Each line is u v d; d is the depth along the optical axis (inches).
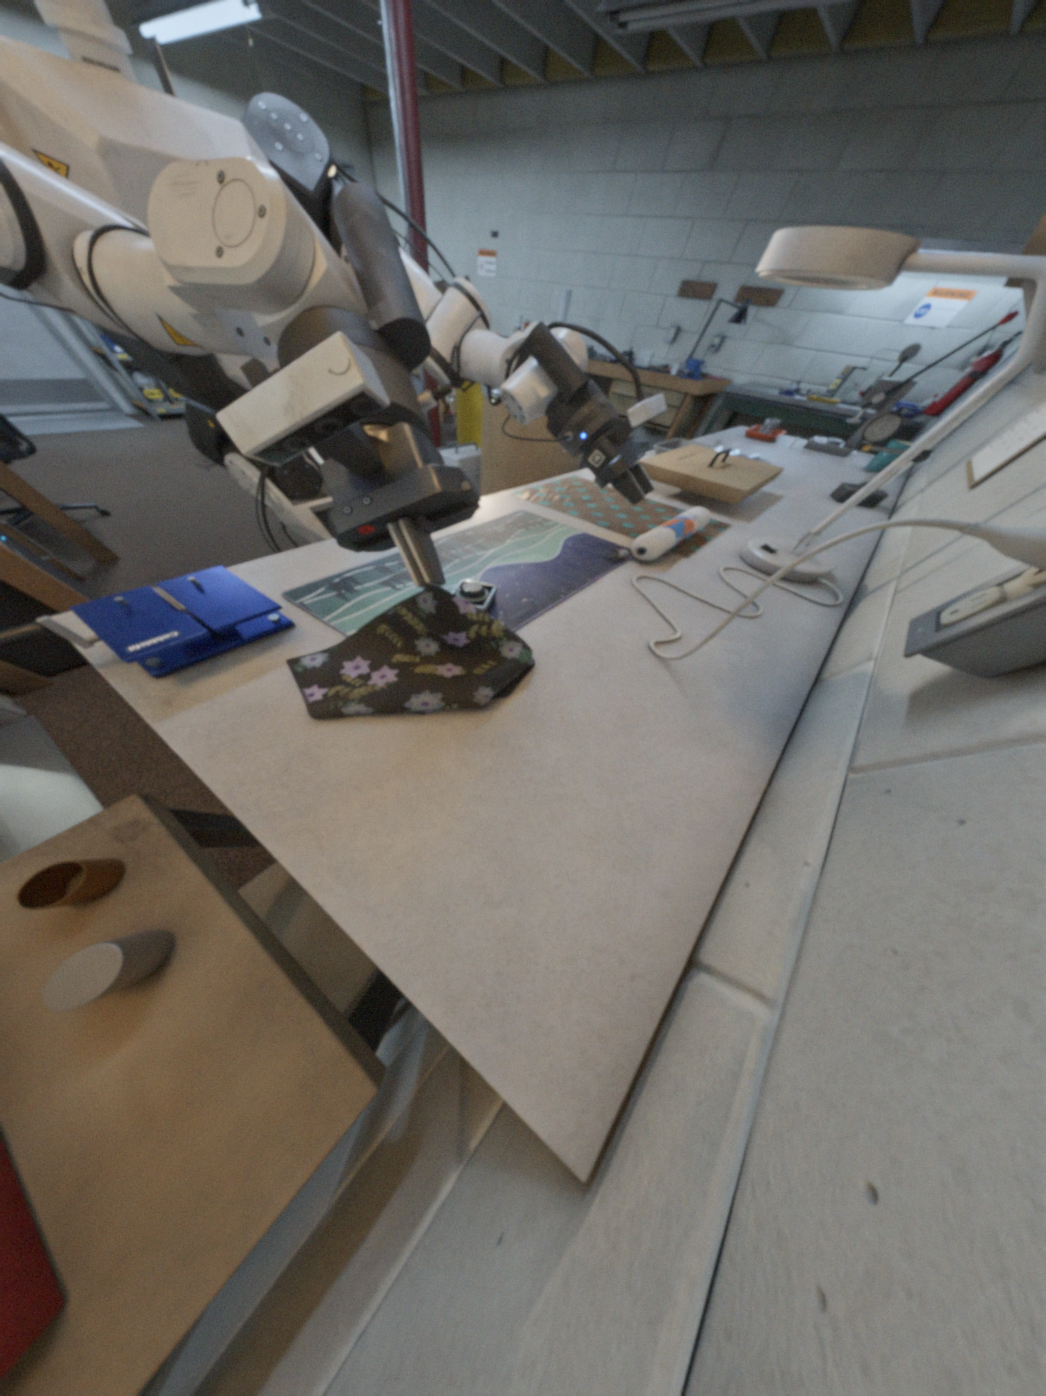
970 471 22.78
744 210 90.17
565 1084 6.65
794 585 21.27
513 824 9.88
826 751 10.85
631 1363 4.15
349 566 18.00
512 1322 5.37
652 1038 7.51
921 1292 3.15
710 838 10.15
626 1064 6.91
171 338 10.73
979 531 6.98
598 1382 4.23
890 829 7.04
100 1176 7.84
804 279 16.40
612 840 9.85
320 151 16.98
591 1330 4.63
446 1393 5.29
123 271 9.35
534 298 128.74
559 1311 5.04
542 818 10.08
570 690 13.59
